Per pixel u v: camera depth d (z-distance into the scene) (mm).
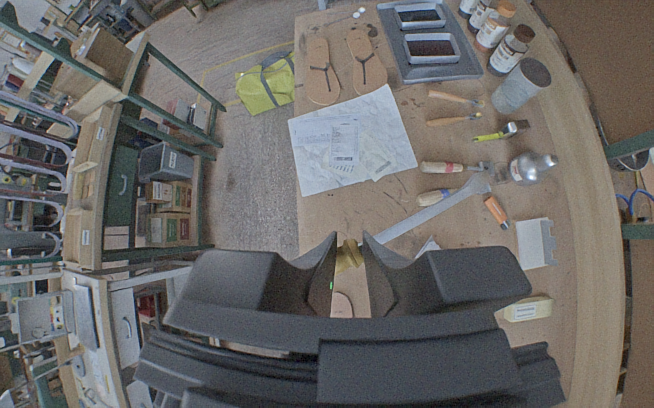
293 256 1318
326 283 92
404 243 372
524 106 362
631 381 148
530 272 313
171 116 1025
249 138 1527
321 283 78
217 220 1469
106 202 682
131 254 776
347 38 461
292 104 1504
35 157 2057
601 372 185
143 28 2472
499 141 364
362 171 405
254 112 1503
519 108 364
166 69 1979
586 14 209
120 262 1650
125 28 2340
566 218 311
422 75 415
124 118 767
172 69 1017
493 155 363
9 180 911
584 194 272
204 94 1331
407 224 139
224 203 1479
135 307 1147
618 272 196
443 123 376
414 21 409
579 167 278
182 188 1235
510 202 343
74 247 610
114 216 715
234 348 1289
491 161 351
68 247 598
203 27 1985
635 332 171
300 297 50
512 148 356
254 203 1429
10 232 502
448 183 373
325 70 386
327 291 95
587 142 252
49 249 681
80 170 638
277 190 1411
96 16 1922
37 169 506
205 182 1547
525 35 262
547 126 345
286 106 1511
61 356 498
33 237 621
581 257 278
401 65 428
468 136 378
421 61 407
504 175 352
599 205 240
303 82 469
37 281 1361
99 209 628
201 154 1373
